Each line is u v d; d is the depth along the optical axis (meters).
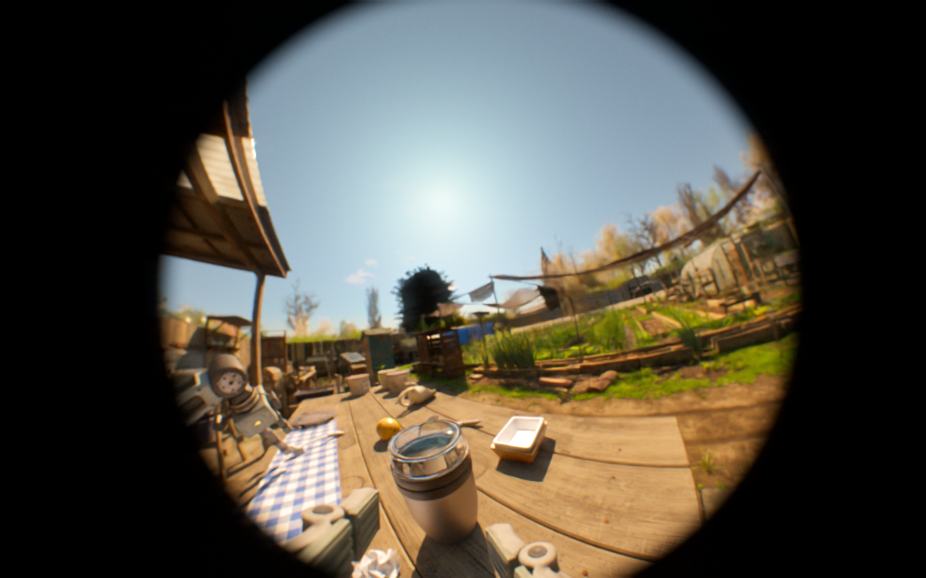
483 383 3.267
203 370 0.525
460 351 4.414
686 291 5.230
